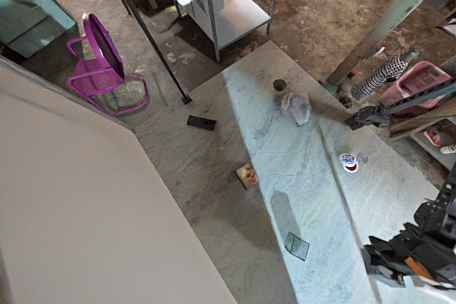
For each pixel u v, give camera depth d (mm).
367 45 1359
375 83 1431
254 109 919
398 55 1250
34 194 273
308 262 691
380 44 2153
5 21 1848
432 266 338
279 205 762
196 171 817
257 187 789
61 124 438
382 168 807
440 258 331
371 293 655
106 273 291
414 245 390
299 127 882
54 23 2165
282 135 869
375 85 1443
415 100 549
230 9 2071
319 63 2072
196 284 499
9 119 320
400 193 770
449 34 2188
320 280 671
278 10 2378
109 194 425
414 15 2305
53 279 225
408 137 1751
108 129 655
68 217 297
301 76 984
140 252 389
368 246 458
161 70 2076
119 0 2498
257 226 736
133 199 500
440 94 490
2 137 287
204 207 764
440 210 353
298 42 2185
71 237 279
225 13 2050
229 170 816
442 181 1606
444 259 325
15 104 354
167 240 516
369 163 816
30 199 263
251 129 882
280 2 2430
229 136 872
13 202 242
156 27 2310
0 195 234
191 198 778
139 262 368
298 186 787
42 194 284
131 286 316
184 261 522
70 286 236
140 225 451
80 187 361
